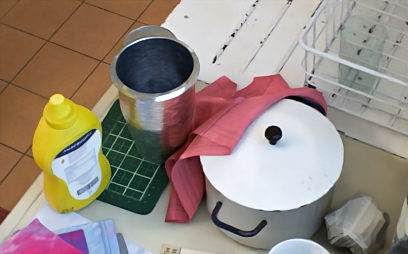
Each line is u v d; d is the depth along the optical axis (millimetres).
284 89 1252
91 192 1119
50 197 1100
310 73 1186
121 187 1152
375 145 1198
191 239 1100
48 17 2670
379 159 1181
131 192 1147
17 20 2664
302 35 1165
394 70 1292
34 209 1133
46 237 1091
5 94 2457
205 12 1381
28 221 1120
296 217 1034
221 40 1338
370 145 1201
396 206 1128
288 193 1012
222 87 1268
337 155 1052
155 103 1056
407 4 1391
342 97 1257
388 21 1364
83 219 1121
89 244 1085
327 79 1178
